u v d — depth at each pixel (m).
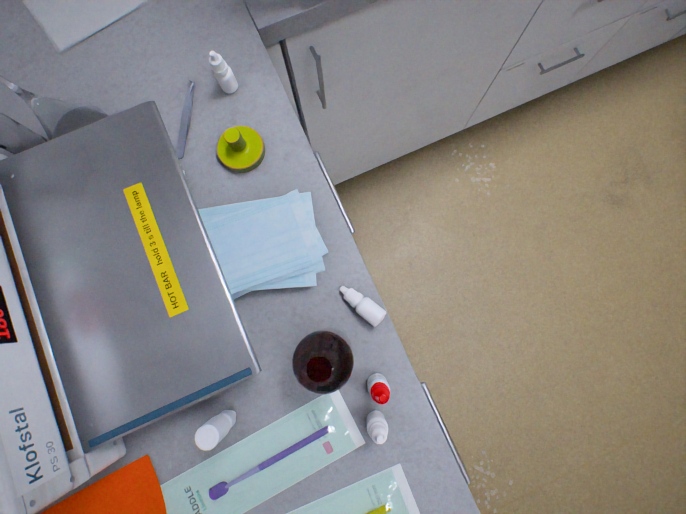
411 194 1.429
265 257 0.438
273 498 0.425
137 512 0.421
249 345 0.380
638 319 1.346
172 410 0.367
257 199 0.483
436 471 0.428
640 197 1.420
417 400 0.441
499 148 1.457
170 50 0.519
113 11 0.527
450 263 1.384
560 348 1.331
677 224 1.402
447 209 1.418
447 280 1.374
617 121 1.472
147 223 0.401
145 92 0.509
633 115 1.476
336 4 0.542
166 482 0.428
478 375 1.318
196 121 0.502
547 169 1.441
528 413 1.296
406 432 0.435
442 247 1.394
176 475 0.430
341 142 1.026
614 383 1.311
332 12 0.553
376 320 0.429
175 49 0.519
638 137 1.460
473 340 1.338
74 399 0.372
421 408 0.440
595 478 1.261
